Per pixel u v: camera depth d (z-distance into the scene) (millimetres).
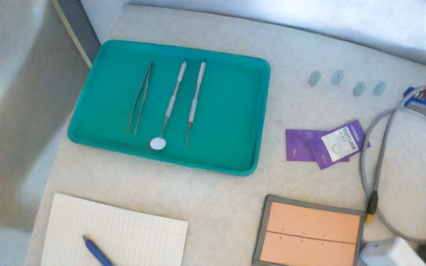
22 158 583
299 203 420
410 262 300
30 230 614
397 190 433
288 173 451
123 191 443
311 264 386
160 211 432
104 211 425
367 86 507
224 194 440
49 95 671
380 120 481
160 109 490
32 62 582
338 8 490
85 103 493
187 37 551
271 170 453
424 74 519
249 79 509
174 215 429
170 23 565
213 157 459
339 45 542
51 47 646
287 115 487
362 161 446
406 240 400
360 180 442
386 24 484
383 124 478
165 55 530
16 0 480
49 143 694
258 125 468
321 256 389
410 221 411
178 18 570
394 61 530
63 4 618
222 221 425
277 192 440
